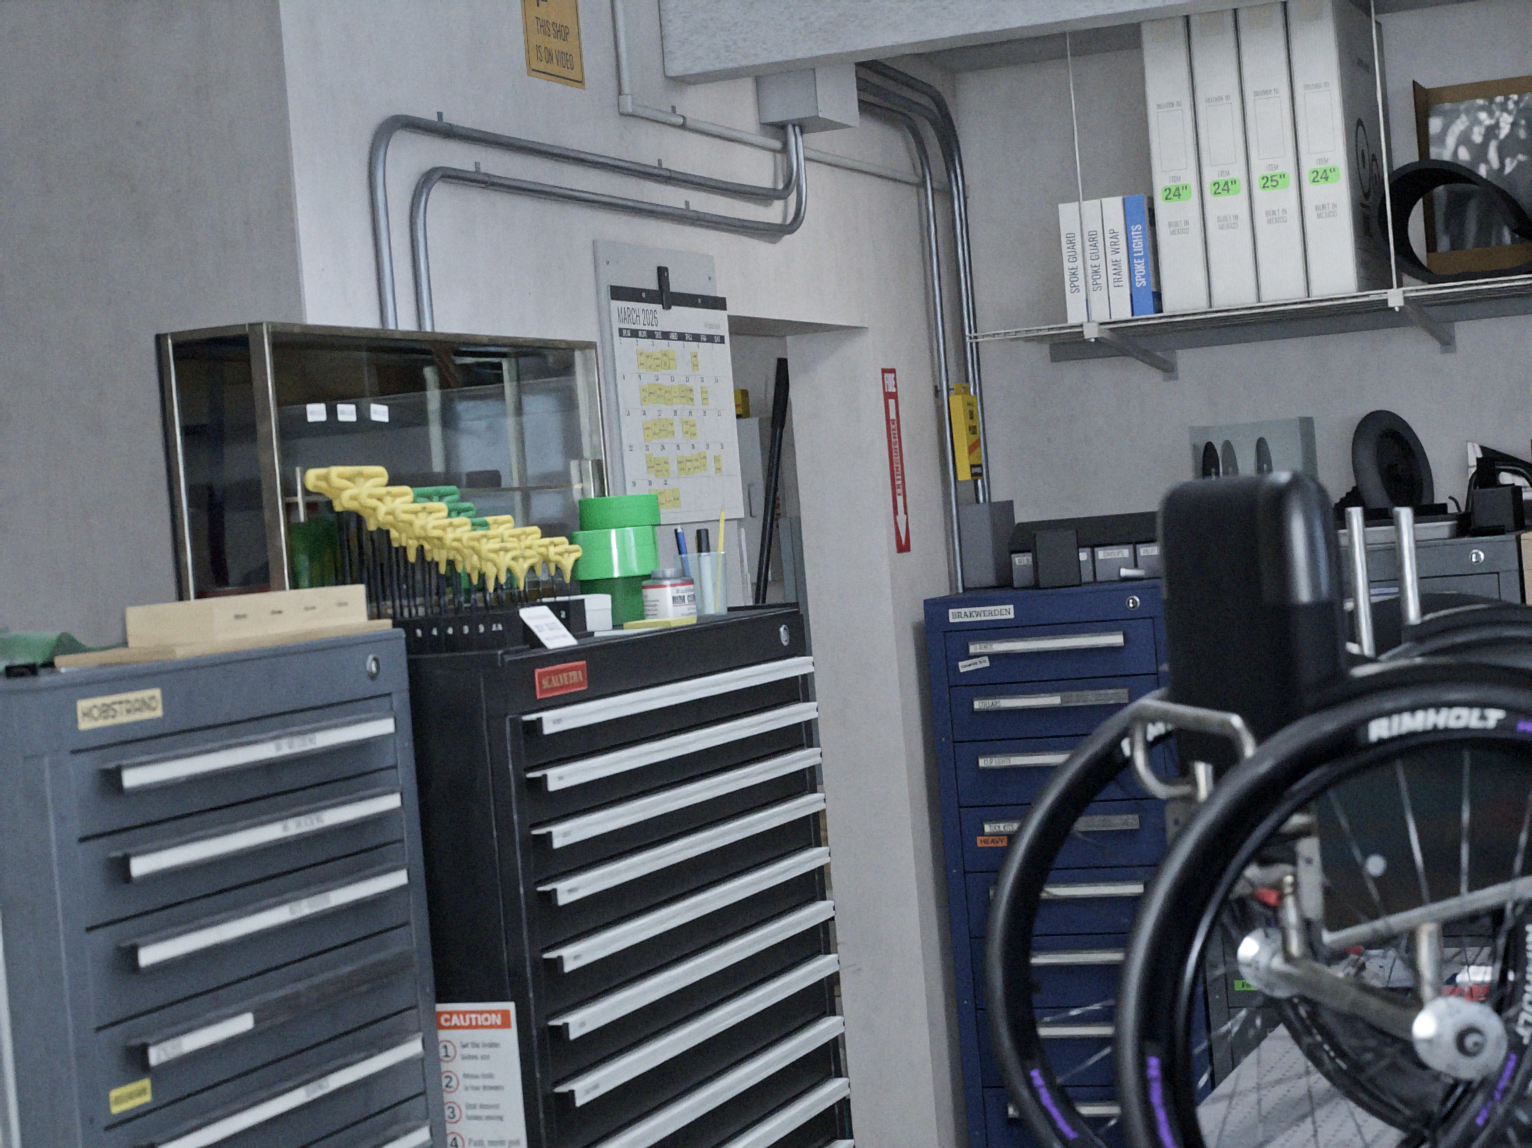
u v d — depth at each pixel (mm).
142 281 4312
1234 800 2418
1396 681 2485
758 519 7442
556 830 3611
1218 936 6476
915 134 6884
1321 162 6369
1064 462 7312
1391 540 6328
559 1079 3657
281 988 3252
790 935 4331
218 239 4264
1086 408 7286
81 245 4346
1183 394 7199
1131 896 6544
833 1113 4526
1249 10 6404
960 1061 6821
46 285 4371
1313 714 2445
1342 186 6356
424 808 3614
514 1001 3583
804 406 6656
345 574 3724
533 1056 3577
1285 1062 3896
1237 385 7151
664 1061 3938
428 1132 3503
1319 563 2479
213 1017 3087
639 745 3929
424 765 3611
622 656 3902
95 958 2938
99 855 2957
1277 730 2734
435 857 3612
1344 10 6464
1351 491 6857
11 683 2892
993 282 7356
